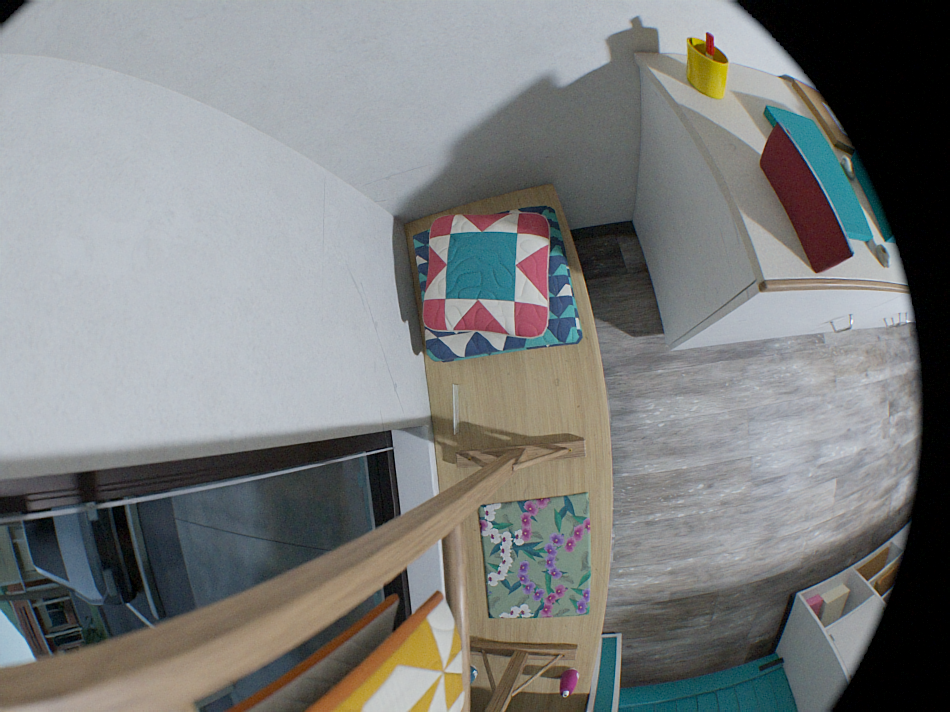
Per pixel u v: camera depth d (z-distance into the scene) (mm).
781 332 560
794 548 617
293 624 197
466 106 532
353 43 356
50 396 266
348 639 298
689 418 969
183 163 410
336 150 662
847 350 428
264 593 213
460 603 449
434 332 904
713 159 252
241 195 516
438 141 654
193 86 371
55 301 269
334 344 699
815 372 587
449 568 454
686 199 436
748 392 816
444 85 472
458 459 954
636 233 1017
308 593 215
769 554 706
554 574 840
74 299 291
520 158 705
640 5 135
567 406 830
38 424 251
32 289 240
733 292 370
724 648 755
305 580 235
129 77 278
